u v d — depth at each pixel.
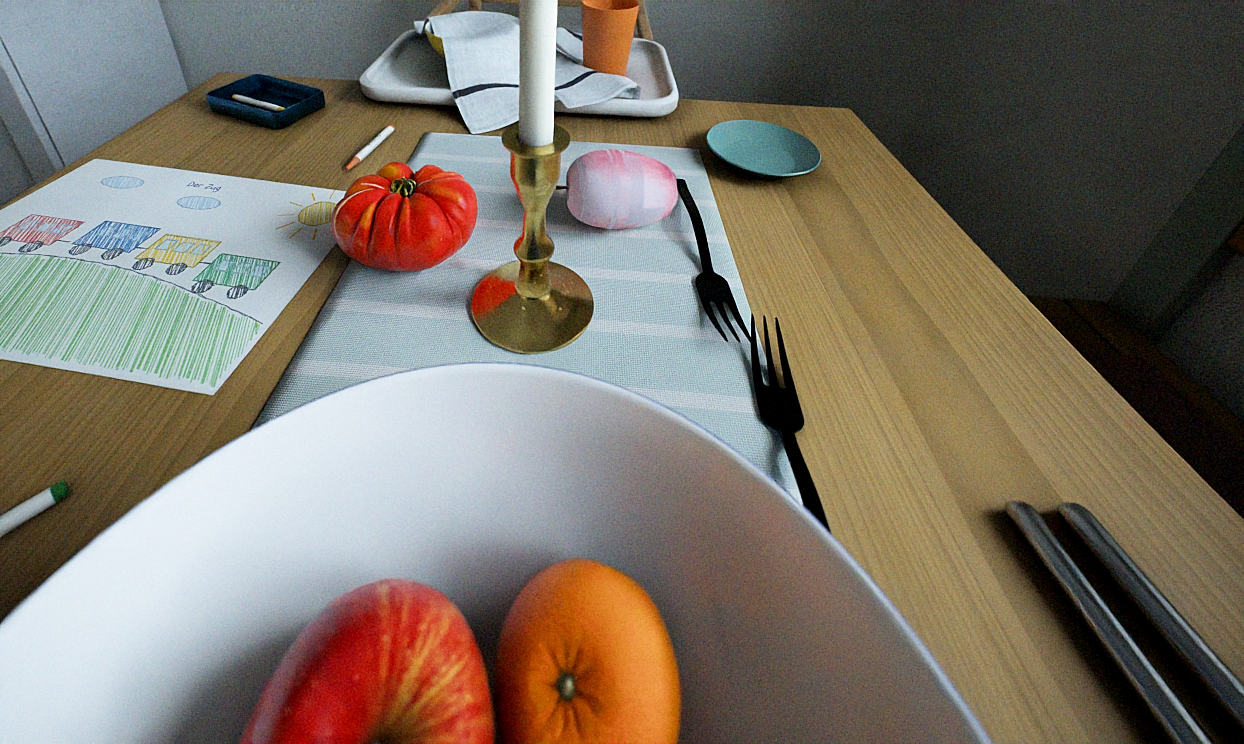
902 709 0.164
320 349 0.359
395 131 0.621
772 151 0.598
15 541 0.266
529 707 0.173
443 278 0.419
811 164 0.555
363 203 0.399
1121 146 0.849
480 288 0.405
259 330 0.372
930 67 1.288
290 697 0.156
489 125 0.631
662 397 0.336
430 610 0.175
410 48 0.814
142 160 0.554
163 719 0.184
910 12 1.230
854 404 0.338
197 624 0.197
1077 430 0.330
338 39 1.366
